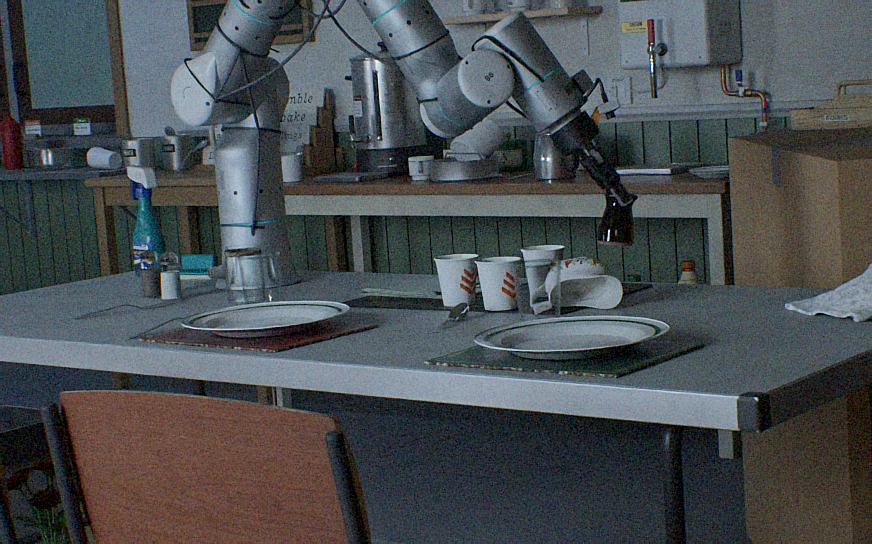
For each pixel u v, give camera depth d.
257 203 3.145
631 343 2.167
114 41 6.743
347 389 2.320
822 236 3.049
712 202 4.561
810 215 3.122
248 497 1.705
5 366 6.981
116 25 6.722
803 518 3.354
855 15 4.814
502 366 2.193
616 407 2.048
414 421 5.394
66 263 7.148
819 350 2.177
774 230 3.417
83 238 7.055
